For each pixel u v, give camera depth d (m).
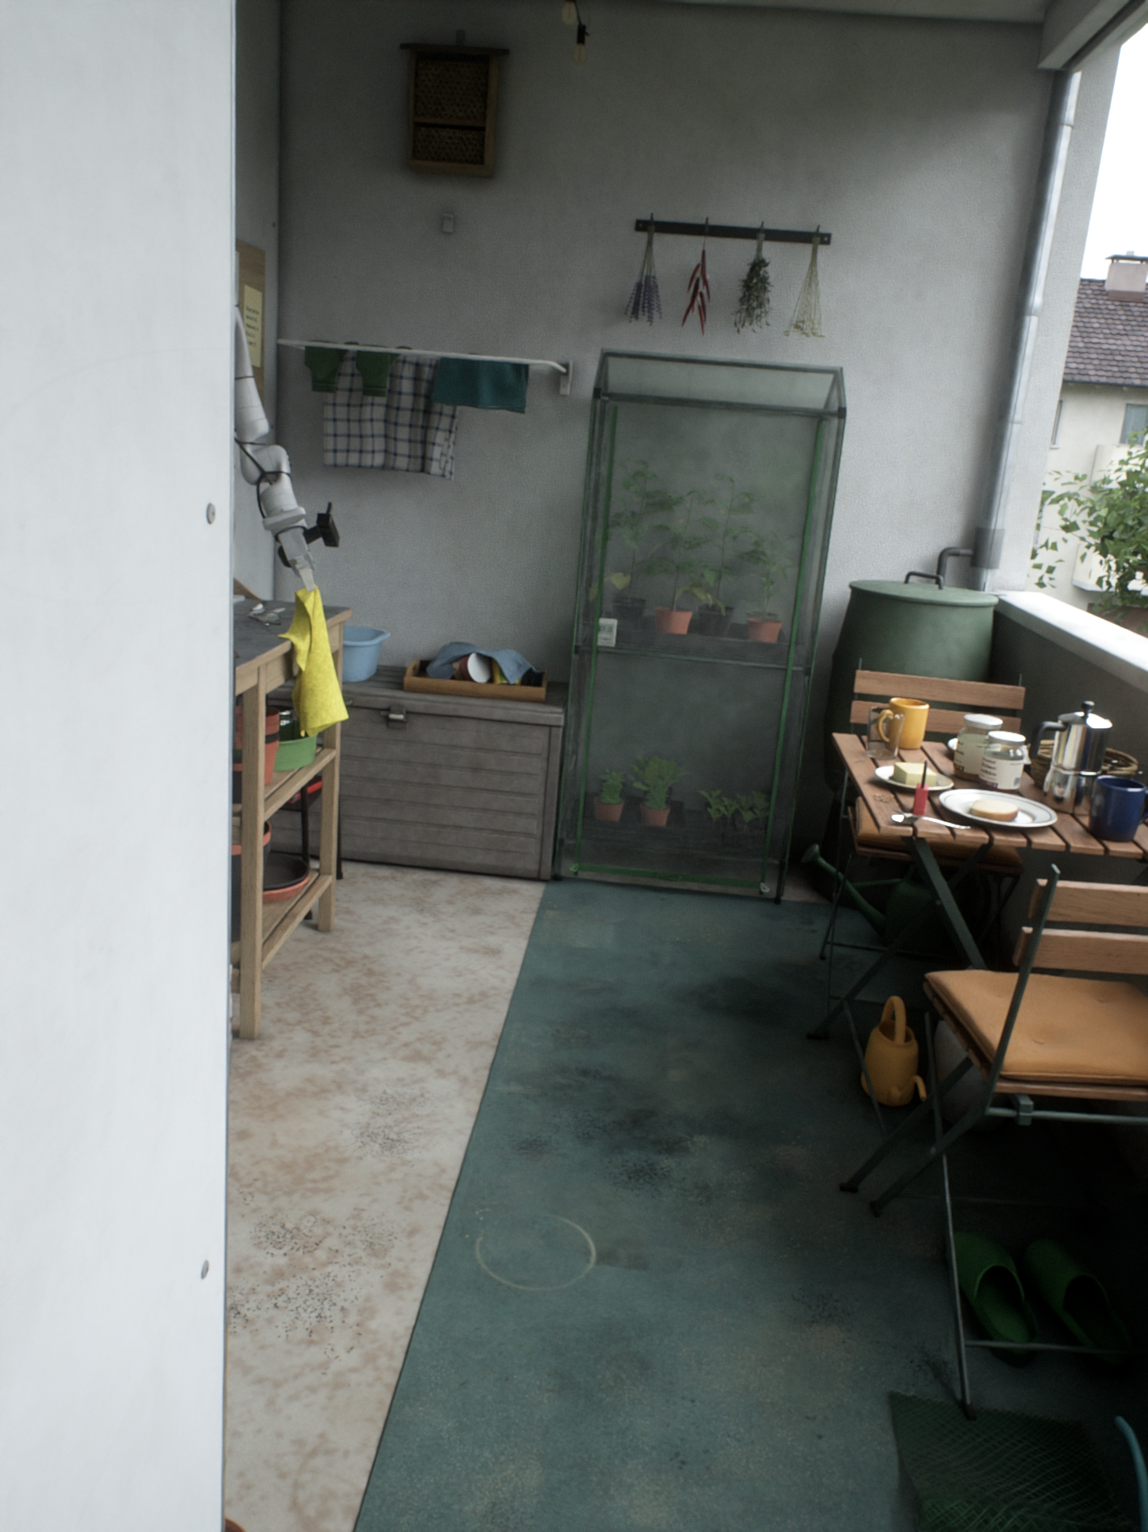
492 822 3.686
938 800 2.260
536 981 3.053
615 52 3.577
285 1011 2.809
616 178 3.660
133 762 0.736
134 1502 0.865
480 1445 1.662
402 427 3.709
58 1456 0.731
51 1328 0.703
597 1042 2.776
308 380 3.879
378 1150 2.310
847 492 3.835
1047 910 1.614
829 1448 1.707
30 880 0.626
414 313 3.802
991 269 3.643
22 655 0.596
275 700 3.647
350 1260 2.007
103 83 0.623
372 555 4.003
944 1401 1.807
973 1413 1.774
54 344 0.598
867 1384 1.828
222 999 0.942
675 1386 1.793
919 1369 1.868
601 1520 1.565
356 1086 2.522
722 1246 2.111
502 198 3.699
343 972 3.026
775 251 3.676
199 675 0.829
